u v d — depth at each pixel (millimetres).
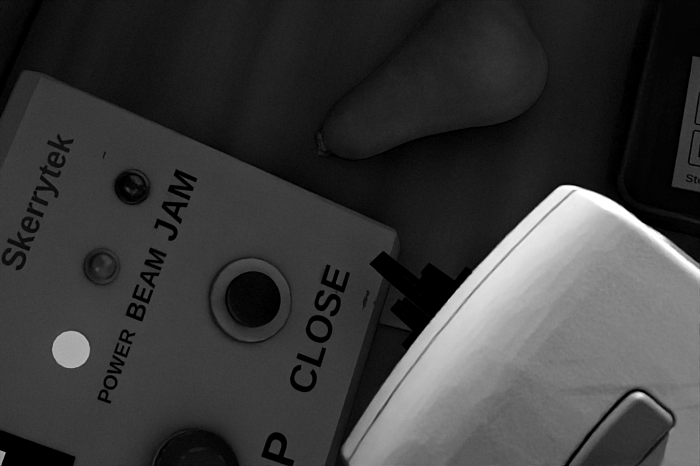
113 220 467
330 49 590
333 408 496
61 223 457
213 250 484
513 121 560
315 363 495
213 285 479
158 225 475
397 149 564
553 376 172
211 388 474
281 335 491
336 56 588
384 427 176
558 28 575
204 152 489
